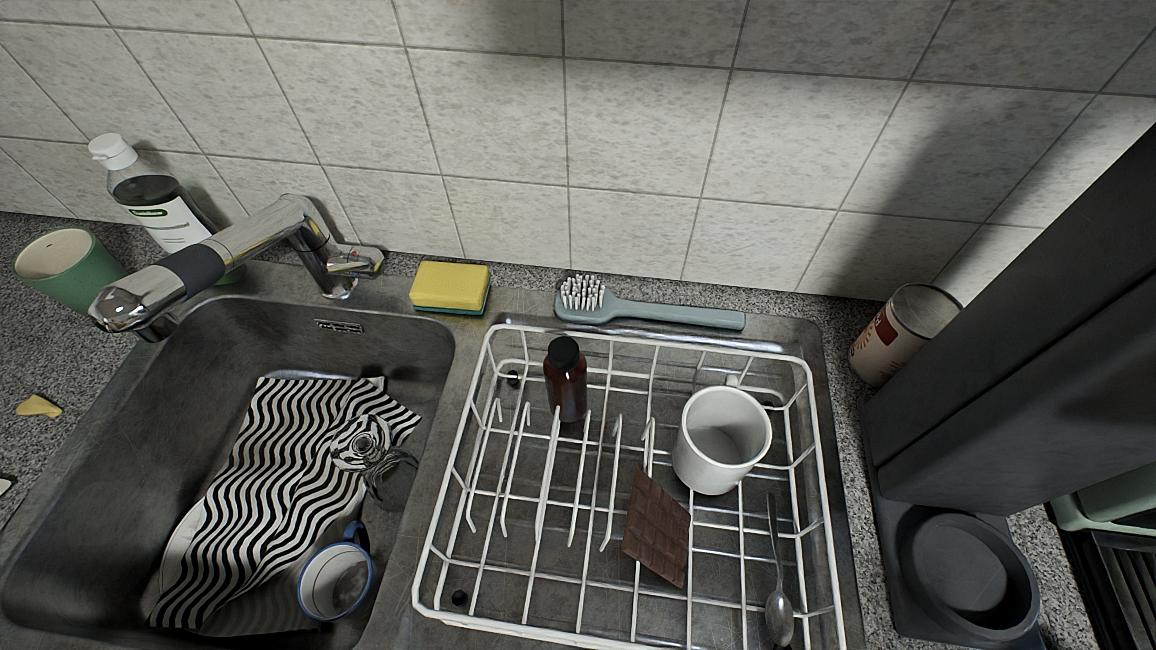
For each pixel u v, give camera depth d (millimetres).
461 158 582
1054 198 518
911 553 477
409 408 804
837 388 613
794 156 520
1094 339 305
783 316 672
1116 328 292
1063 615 480
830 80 453
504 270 721
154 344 656
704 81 470
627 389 611
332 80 523
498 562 517
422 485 552
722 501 549
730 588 502
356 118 558
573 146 548
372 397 798
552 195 608
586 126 526
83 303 657
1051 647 466
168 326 432
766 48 439
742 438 539
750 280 682
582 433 593
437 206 651
